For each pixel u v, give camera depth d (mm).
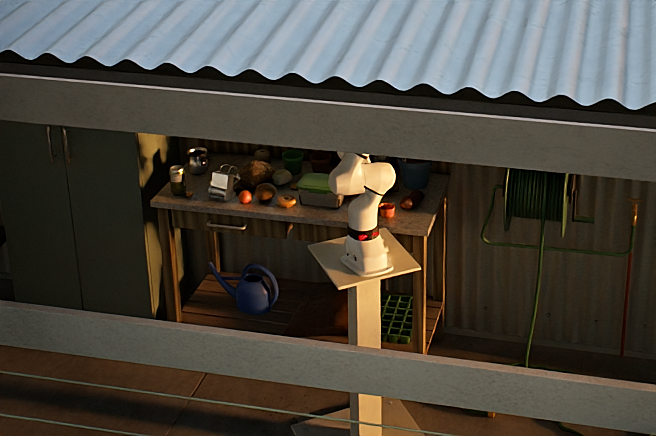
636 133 1621
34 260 4981
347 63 1805
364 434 4310
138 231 4802
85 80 1800
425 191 4667
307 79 1778
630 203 4726
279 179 4675
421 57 1853
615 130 1626
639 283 4857
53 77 1928
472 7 2036
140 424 4522
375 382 2100
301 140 1744
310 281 5223
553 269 4936
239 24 1961
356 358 2089
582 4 2013
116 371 4863
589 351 5032
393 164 4865
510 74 1772
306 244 5164
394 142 1711
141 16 2007
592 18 1987
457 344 5075
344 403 4659
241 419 4555
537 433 4485
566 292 4969
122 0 2082
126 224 4802
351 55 1831
